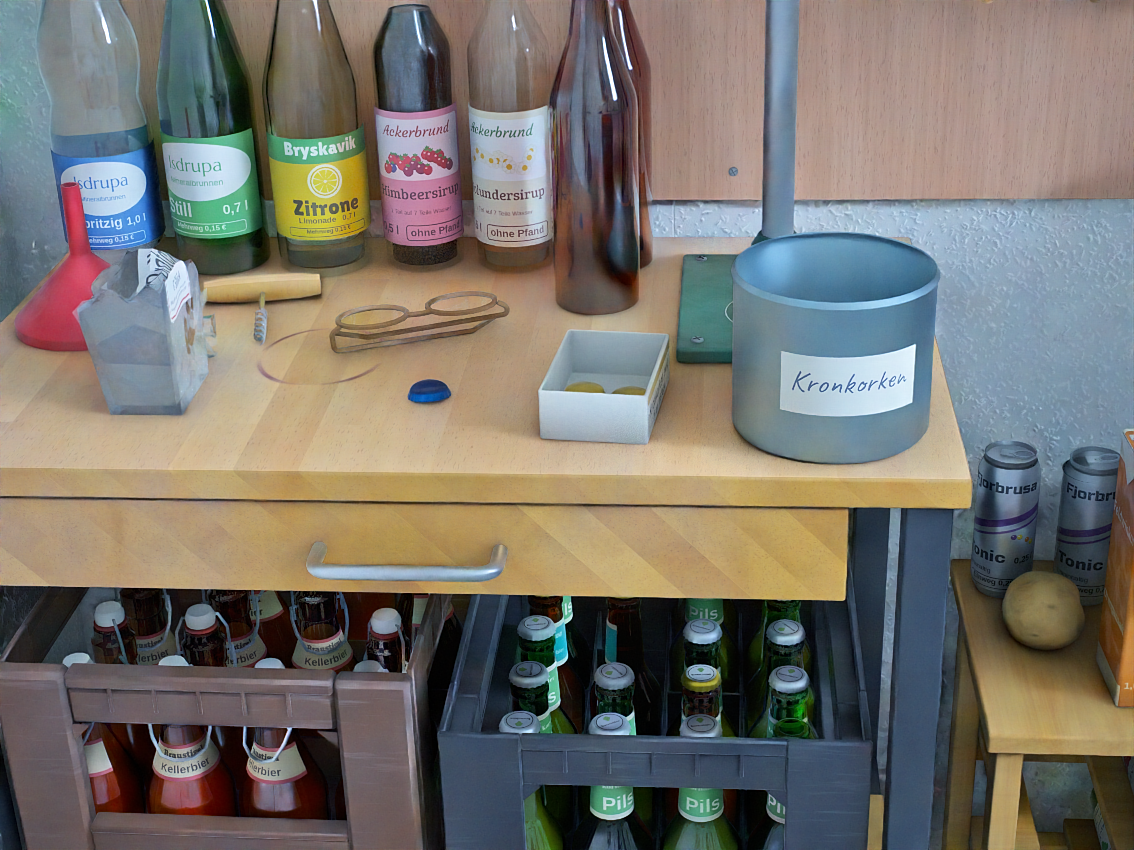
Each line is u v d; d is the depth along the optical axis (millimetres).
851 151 1470
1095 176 1462
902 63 1435
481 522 1161
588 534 1158
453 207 1453
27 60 1510
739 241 1508
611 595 1177
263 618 1516
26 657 1313
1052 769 1735
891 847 1245
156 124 1511
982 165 1466
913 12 1417
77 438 1203
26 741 1279
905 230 1510
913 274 1177
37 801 1303
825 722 1445
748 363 1141
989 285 1525
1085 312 1528
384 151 1430
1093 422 1572
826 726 1440
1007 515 1531
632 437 1167
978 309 1535
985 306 1533
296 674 1244
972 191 1477
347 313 1328
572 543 1162
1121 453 1390
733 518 1144
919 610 1160
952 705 1677
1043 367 1553
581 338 1257
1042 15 1409
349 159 1427
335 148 1415
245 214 1457
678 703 1530
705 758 1234
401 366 1295
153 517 1180
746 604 1634
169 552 1191
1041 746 1393
